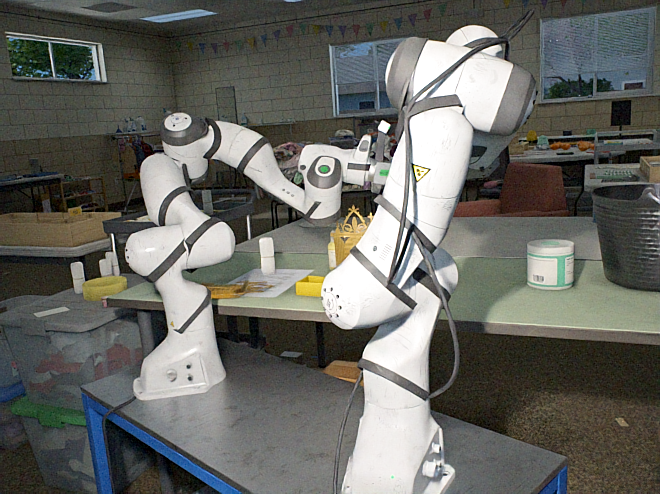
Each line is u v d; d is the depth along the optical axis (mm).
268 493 1020
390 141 5044
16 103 8340
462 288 1586
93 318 1927
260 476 1071
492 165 1415
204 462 1130
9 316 2014
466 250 2016
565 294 1477
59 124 9027
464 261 1870
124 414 1350
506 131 871
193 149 1581
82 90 9425
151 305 1680
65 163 9145
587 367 2805
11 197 8295
